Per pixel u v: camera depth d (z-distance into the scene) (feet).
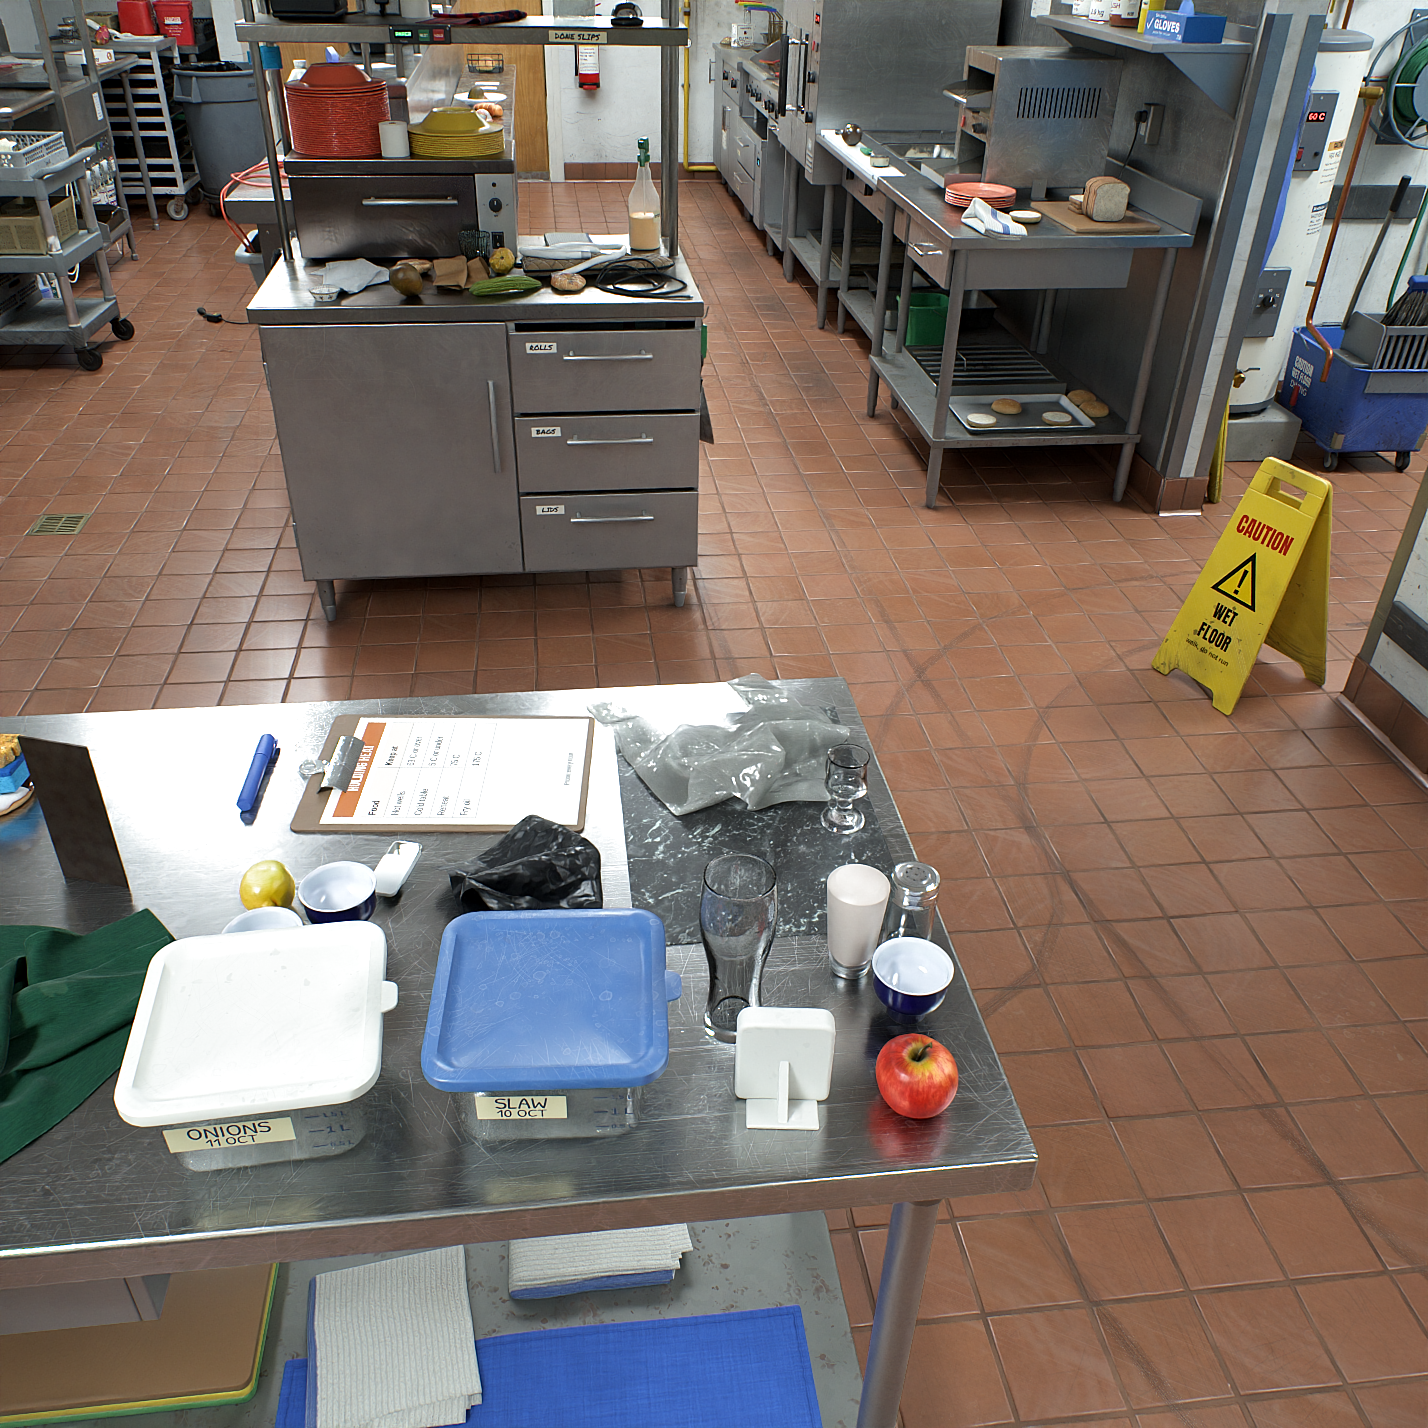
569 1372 4.956
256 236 14.383
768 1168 3.274
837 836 4.434
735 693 5.220
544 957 3.465
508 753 4.799
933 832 9.238
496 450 10.584
